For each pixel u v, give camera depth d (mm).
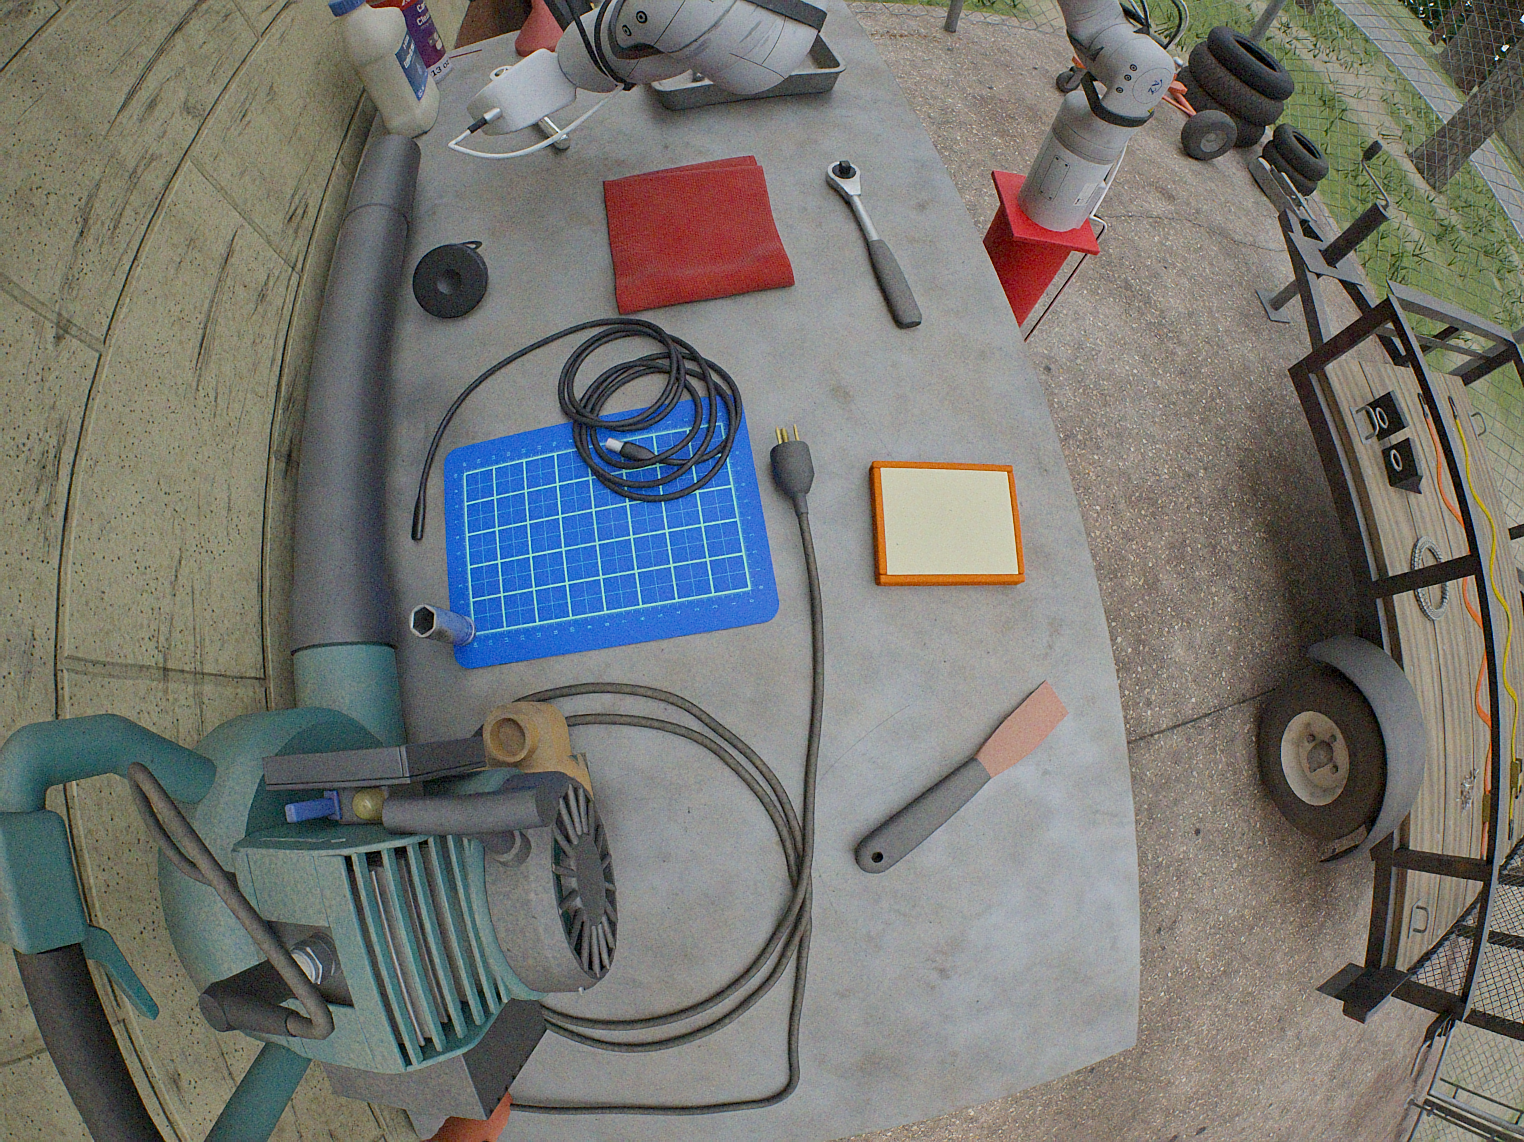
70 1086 66
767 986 379
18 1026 79
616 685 416
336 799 231
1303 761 1011
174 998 200
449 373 466
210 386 339
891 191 495
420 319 477
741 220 480
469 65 553
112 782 214
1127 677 1185
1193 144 1399
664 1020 374
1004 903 392
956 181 1412
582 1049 375
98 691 218
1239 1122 938
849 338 466
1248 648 1190
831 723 417
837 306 471
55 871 104
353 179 531
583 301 475
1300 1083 941
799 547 437
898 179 498
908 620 428
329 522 361
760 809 408
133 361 252
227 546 361
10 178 96
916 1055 372
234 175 322
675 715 419
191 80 225
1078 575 432
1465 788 711
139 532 267
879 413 454
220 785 216
